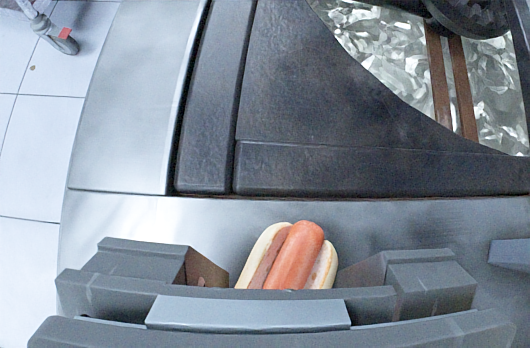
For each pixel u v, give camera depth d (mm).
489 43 545
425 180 215
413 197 219
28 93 498
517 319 214
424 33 477
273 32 204
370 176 199
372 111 218
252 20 199
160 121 156
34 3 415
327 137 198
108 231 127
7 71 473
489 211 233
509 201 245
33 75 513
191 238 146
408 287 76
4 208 410
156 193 145
